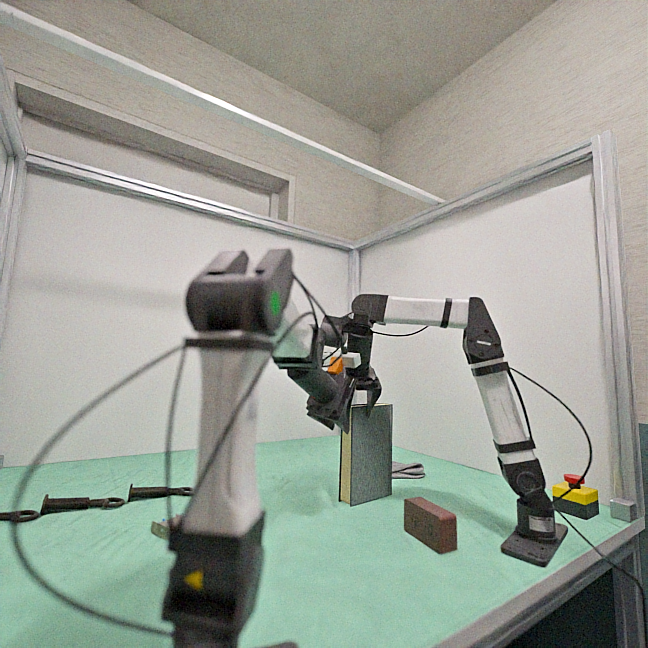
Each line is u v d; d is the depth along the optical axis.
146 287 1.245
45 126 1.279
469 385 1.196
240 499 0.342
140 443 1.194
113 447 1.151
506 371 0.695
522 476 0.649
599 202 0.899
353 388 0.748
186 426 1.280
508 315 1.108
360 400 1.655
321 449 1.348
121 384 0.317
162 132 1.372
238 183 1.684
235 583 0.322
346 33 1.439
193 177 1.566
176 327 1.290
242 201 1.688
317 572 0.540
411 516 0.673
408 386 1.419
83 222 1.157
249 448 0.369
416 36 1.442
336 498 0.849
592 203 0.947
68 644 0.389
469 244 1.248
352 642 0.405
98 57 0.734
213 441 0.347
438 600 0.484
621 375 0.830
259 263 0.396
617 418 0.829
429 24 1.390
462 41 1.457
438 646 0.408
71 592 0.476
